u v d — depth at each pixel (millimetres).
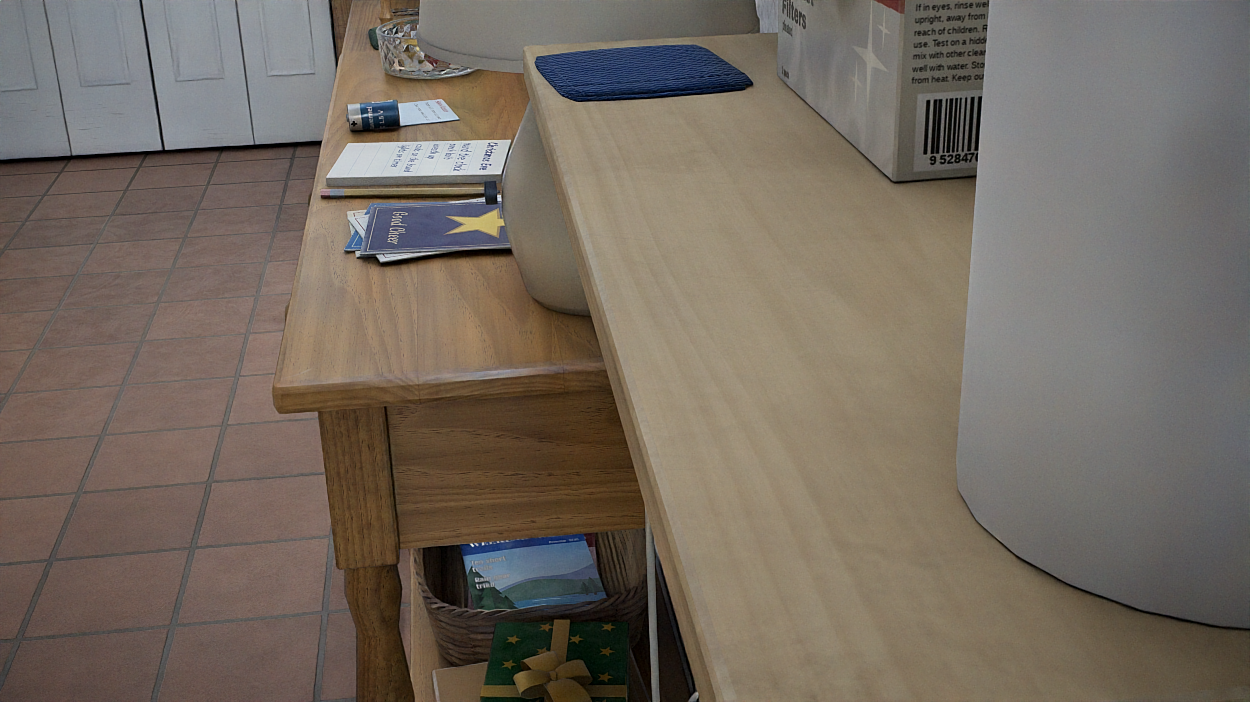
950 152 538
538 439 997
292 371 938
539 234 978
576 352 953
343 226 1189
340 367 942
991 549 313
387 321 1008
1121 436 280
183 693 1893
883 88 540
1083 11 261
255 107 4092
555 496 1016
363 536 996
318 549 2203
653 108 643
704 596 300
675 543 321
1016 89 282
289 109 4106
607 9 867
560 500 1018
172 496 2360
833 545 316
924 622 290
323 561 2173
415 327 998
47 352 2893
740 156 575
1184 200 258
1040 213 281
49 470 2450
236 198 3744
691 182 547
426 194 1249
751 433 364
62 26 3943
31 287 3215
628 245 488
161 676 1927
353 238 1153
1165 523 281
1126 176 263
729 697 271
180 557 2193
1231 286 259
